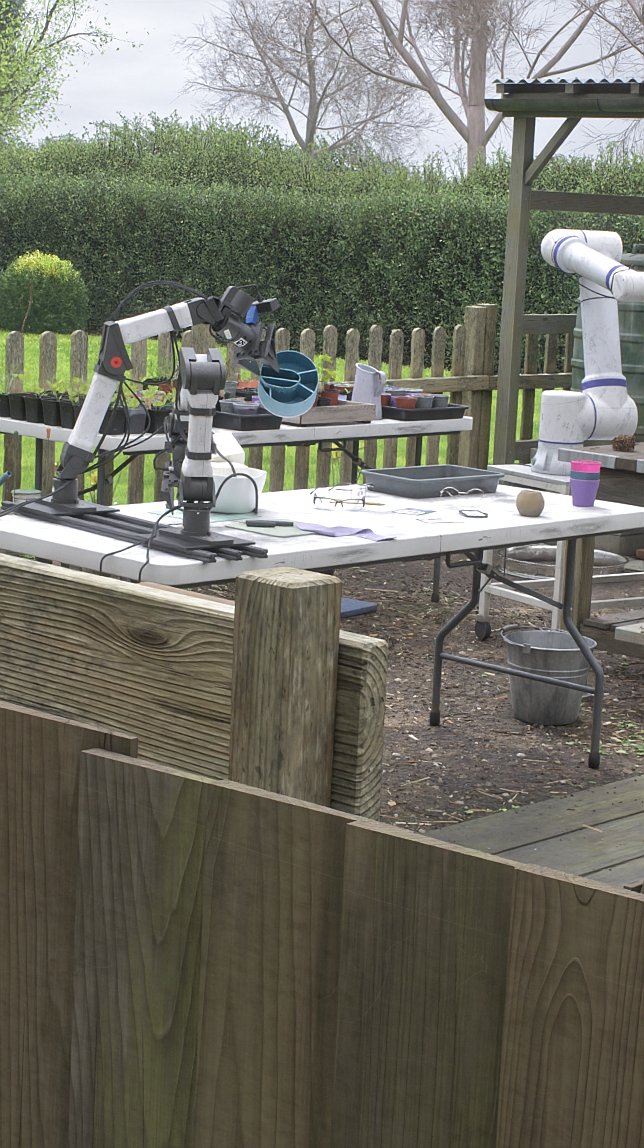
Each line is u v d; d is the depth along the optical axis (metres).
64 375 17.667
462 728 6.495
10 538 5.071
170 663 1.304
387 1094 0.994
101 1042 1.136
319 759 1.202
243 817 1.044
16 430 7.120
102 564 4.847
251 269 22.709
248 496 5.480
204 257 23.120
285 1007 1.041
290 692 1.176
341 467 9.620
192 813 1.080
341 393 8.278
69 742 1.144
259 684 1.188
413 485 5.974
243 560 4.869
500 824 5.488
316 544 5.099
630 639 4.011
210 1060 1.074
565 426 7.561
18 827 1.173
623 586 9.145
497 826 5.468
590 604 6.980
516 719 6.644
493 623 8.178
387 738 6.329
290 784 1.188
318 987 1.028
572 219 19.759
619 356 7.685
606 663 7.547
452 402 10.122
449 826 5.447
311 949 1.028
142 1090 1.122
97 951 1.130
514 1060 0.935
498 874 0.945
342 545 5.104
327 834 1.015
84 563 4.890
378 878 0.984
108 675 1.346
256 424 7.552
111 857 1.117
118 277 24.124
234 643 1.199
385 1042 0.992
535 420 15.795
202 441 4.866
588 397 7.628
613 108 9.433
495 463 10.221
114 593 1.335
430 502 5.926
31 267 22.940
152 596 1.313
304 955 1.031
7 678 1.419
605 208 10.478
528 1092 0.932
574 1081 0.918
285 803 1.028
